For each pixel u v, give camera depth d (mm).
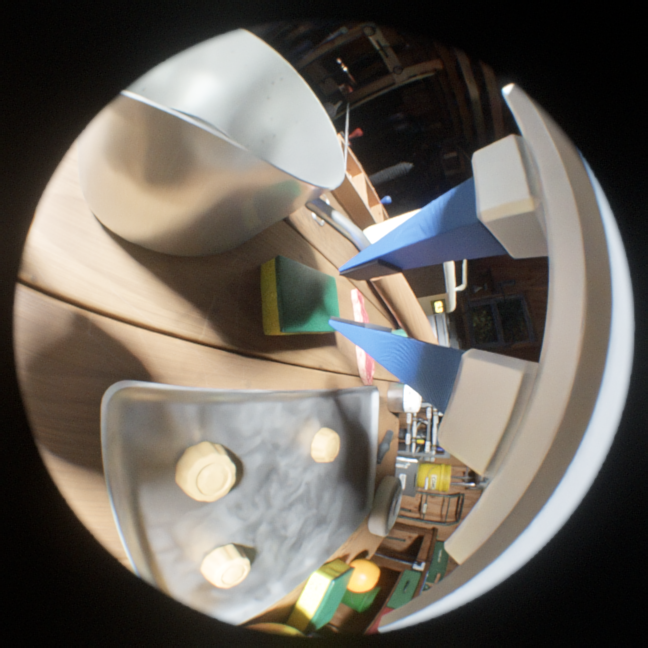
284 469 128
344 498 187
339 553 165
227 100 80
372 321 331
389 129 2308
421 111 2719
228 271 119
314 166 111
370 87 734
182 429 78
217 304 111
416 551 1248
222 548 67
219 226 69
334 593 97
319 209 89
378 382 322
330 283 183
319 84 758
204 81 56
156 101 50
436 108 2474
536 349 1306
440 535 1211
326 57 1777
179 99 61
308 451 153
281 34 992
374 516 238
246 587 64
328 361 204
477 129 1506
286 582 88
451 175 2385
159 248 72
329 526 156
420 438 1587
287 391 130
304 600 87
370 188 456
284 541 107
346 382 230
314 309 156
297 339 169
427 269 273
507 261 1674
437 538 1210
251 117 98
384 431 327
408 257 53
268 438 122
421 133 2906
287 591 78
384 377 351
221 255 115
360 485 223
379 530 224
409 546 1322
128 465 51
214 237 78
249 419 113
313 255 206
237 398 106
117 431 51
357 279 89
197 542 60
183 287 93
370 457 249
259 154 124
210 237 77
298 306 140
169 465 67
